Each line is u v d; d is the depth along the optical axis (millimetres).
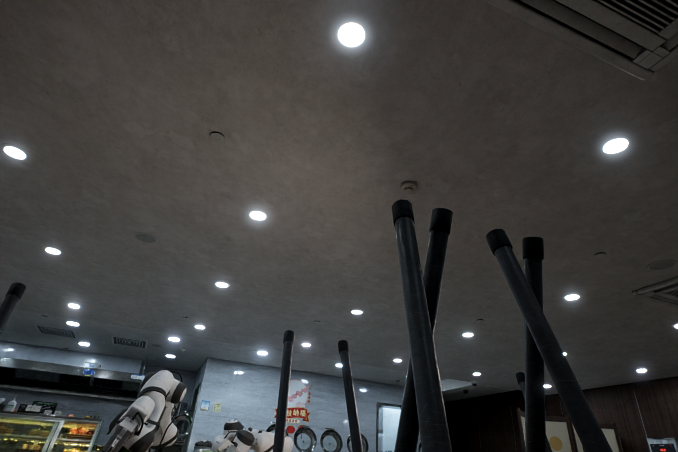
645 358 5781
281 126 2320
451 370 7197
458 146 2368
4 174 2904
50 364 7869
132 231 3514
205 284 4456
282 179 2746
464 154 2423
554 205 2804
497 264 3611
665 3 1611
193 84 2103
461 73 1944
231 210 3123
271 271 4050
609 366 6274
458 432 10591
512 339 5440
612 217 2883
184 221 3312
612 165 2426
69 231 3587
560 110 2098
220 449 2083
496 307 4493
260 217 3176
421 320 316
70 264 4213
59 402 8584
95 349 8399
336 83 2039
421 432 266
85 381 8453
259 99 2160
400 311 4798
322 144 2426
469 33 1769
